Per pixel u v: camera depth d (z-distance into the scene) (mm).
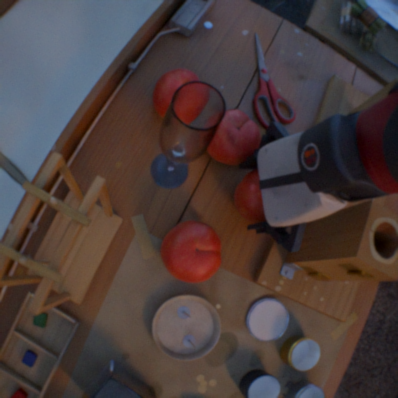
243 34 603
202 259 422
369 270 354
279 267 503
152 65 544
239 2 621
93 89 460
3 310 412
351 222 377
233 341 482
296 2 1739
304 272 500
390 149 228
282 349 488
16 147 483
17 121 441
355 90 618
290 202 368
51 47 438
